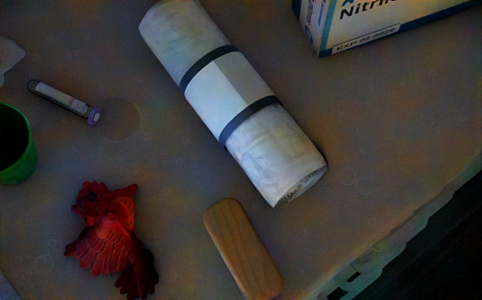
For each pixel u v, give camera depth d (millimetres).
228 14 808
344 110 774
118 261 712
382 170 755
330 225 737
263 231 736
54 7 811
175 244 732
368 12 728
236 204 708
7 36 800
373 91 781
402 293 1592
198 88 721
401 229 842
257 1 813
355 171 754
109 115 773
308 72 787
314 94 780
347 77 785
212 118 718
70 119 771
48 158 759
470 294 1591
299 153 695
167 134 766
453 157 759
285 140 698
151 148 762
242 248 696
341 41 766
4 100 778
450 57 792
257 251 695
